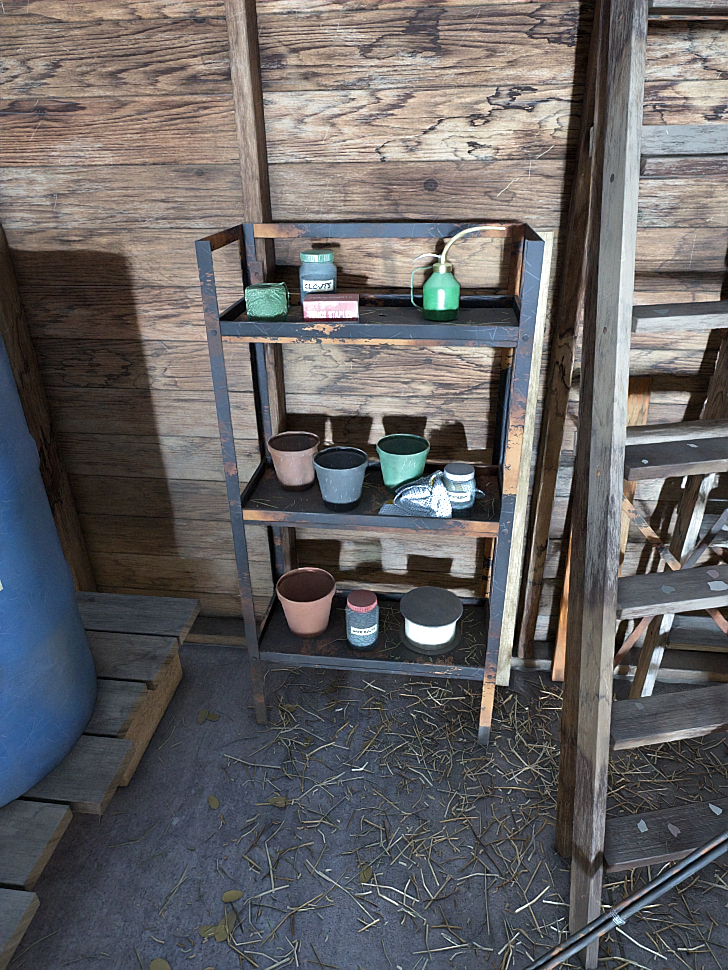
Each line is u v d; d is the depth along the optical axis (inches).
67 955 50.65
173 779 64.66
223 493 75.40
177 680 75.37
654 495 68.71
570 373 60.07
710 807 51.22
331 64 53.94
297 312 57.12
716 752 66.51
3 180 61.66
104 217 62.12
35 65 56.72
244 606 62.83
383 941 51.20
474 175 56.50
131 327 67.05
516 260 55.79
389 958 50.12
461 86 53.61
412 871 56.10
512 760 66.03
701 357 61.43
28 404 68.93
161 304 65.48
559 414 62.07
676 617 67.12
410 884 55.11
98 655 64.37
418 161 56.60
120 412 71.91
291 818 60.70
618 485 43.87
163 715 71.99
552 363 61.61
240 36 50.75
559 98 53.04
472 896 54.15
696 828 49.71
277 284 52.03
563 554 73.48
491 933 51.59
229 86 55.63
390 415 68.08
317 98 55.18
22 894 43.80
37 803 49.88
